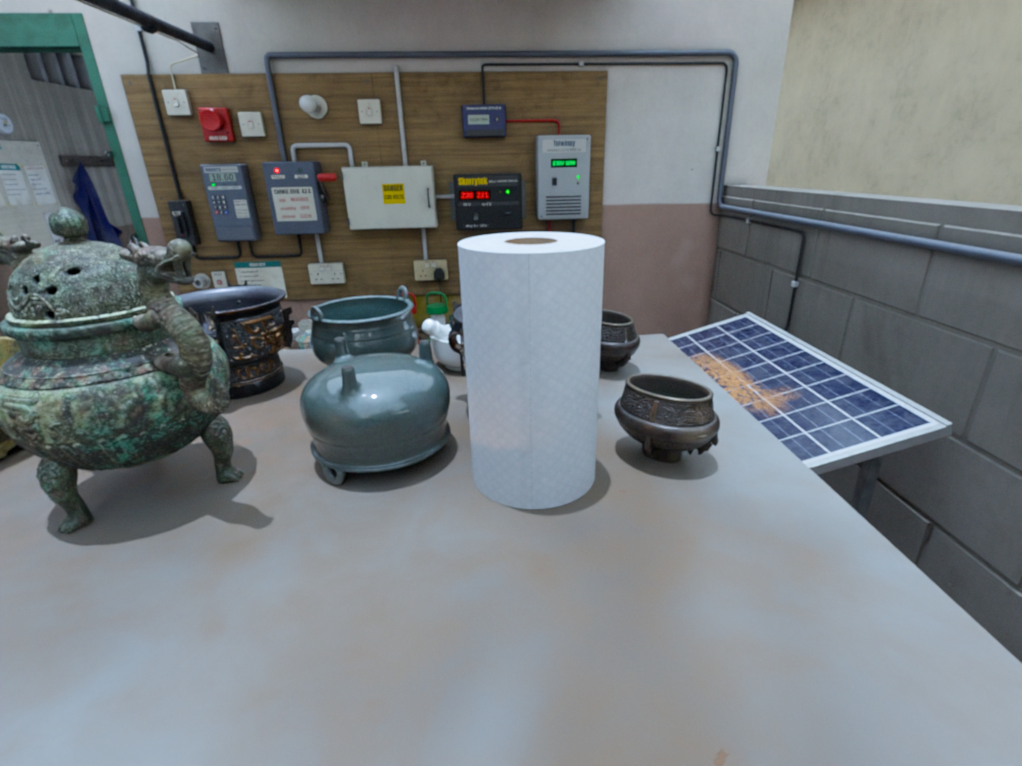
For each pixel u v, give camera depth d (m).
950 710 0.296
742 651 0.334
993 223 1.122
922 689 0.308
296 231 2.164
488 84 2.106
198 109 2.034
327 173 2.062
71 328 0.402
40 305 0.400
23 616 0.371
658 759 0.275
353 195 2.145
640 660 0.329
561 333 0.414
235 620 0.364
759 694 0.307
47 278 0.400
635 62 2.120
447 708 0.303
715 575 0.395
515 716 0.298
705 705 0.301
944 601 0.368
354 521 0.463
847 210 1.566
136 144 2.101
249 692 0.314
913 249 1.328
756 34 2.126
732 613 0.362
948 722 0.290
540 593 0.382
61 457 0.422
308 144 2.122
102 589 0.393
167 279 0.388
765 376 1.581
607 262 2.437
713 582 0.389
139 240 2.235
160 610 0.374
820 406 1.367
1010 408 1.100
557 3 2.031
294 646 0.344
